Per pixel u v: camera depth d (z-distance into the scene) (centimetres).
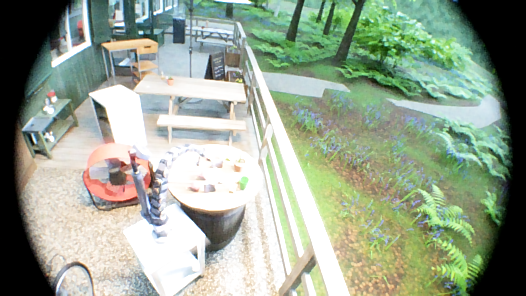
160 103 437.5
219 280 200.0
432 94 833.4
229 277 204.0
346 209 299.8
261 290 199.6
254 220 260.5
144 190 125.5
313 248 134.0
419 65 1342.5
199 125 318.3
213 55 459.3
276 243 241.9
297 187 172.1
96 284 171.8
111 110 252.9
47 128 296.1
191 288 189.4
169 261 138.0
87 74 400.8
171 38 887.7
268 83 638.0
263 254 229.0
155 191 122.8
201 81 373.8
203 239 156.8
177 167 180.2
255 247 233.7
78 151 291.7
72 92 355.6
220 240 201.2
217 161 183.1
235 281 202.1
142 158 109.4
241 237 240.0
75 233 202.3
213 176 179.7
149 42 441.0
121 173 213.2
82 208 226.2
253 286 201.3
